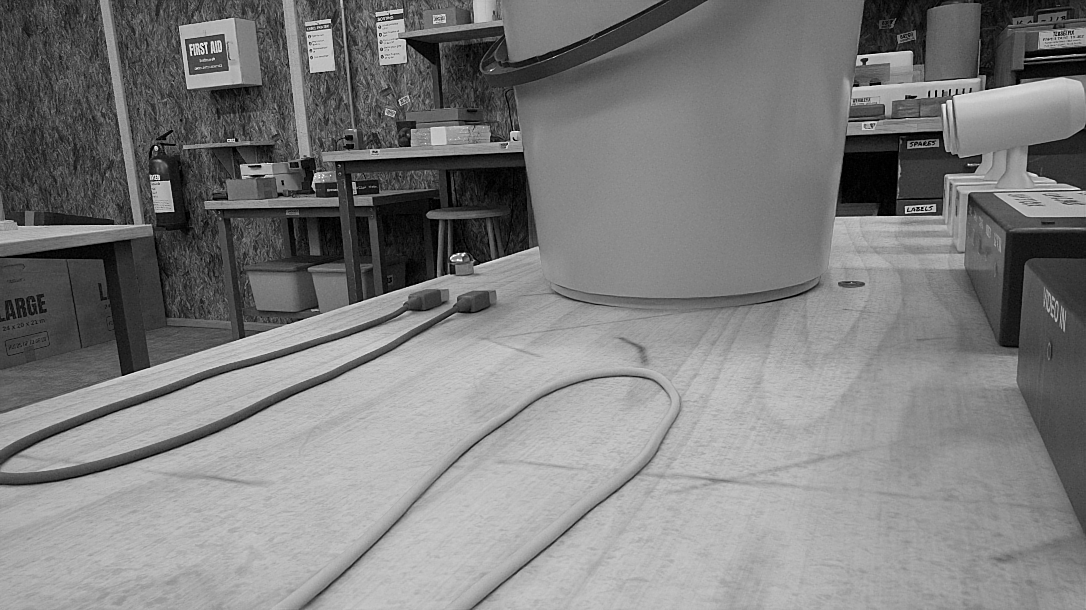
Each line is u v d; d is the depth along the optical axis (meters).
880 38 2.779
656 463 0.274
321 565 0.216
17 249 1.356
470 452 0.292
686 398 0.341
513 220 3.499
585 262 0.542
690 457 0.277
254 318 4.237
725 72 0.470
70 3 4.312
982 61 2.671
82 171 4.542
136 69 4.216
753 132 0.485
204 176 4.176
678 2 0.434
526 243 3.496
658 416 0.321
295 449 0.304
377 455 0.294
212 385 0.399
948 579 0.194
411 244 3.740
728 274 0.513
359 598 0.199
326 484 0.270
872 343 0.416
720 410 0.324
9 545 0.237
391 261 3.470
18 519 0.254
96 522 0.249
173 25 4.053
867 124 2.089
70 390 3.239
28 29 4.484
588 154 0.511
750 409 0.323
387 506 0.250
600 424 0.315
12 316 3.686
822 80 0.496
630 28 0.446
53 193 4.679
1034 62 1.983
